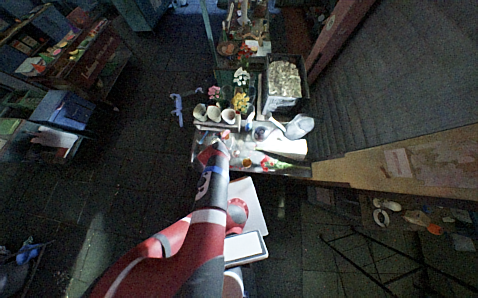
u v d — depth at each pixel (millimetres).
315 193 1470
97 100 1909
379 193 546
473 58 305
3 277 1083
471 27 307
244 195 858
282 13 3002
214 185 289
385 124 571
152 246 254
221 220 238
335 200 1027
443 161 294
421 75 434
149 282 152
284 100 910
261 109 1115
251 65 1365
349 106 803
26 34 1976
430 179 318
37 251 1292
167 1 3035
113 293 140
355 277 1220
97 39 1672
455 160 272
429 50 408
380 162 471
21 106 1481
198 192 284
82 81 1596
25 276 1201
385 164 451
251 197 852
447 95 360
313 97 1274
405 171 383
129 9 2296
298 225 1419
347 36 804
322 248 1331
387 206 678
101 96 1935
